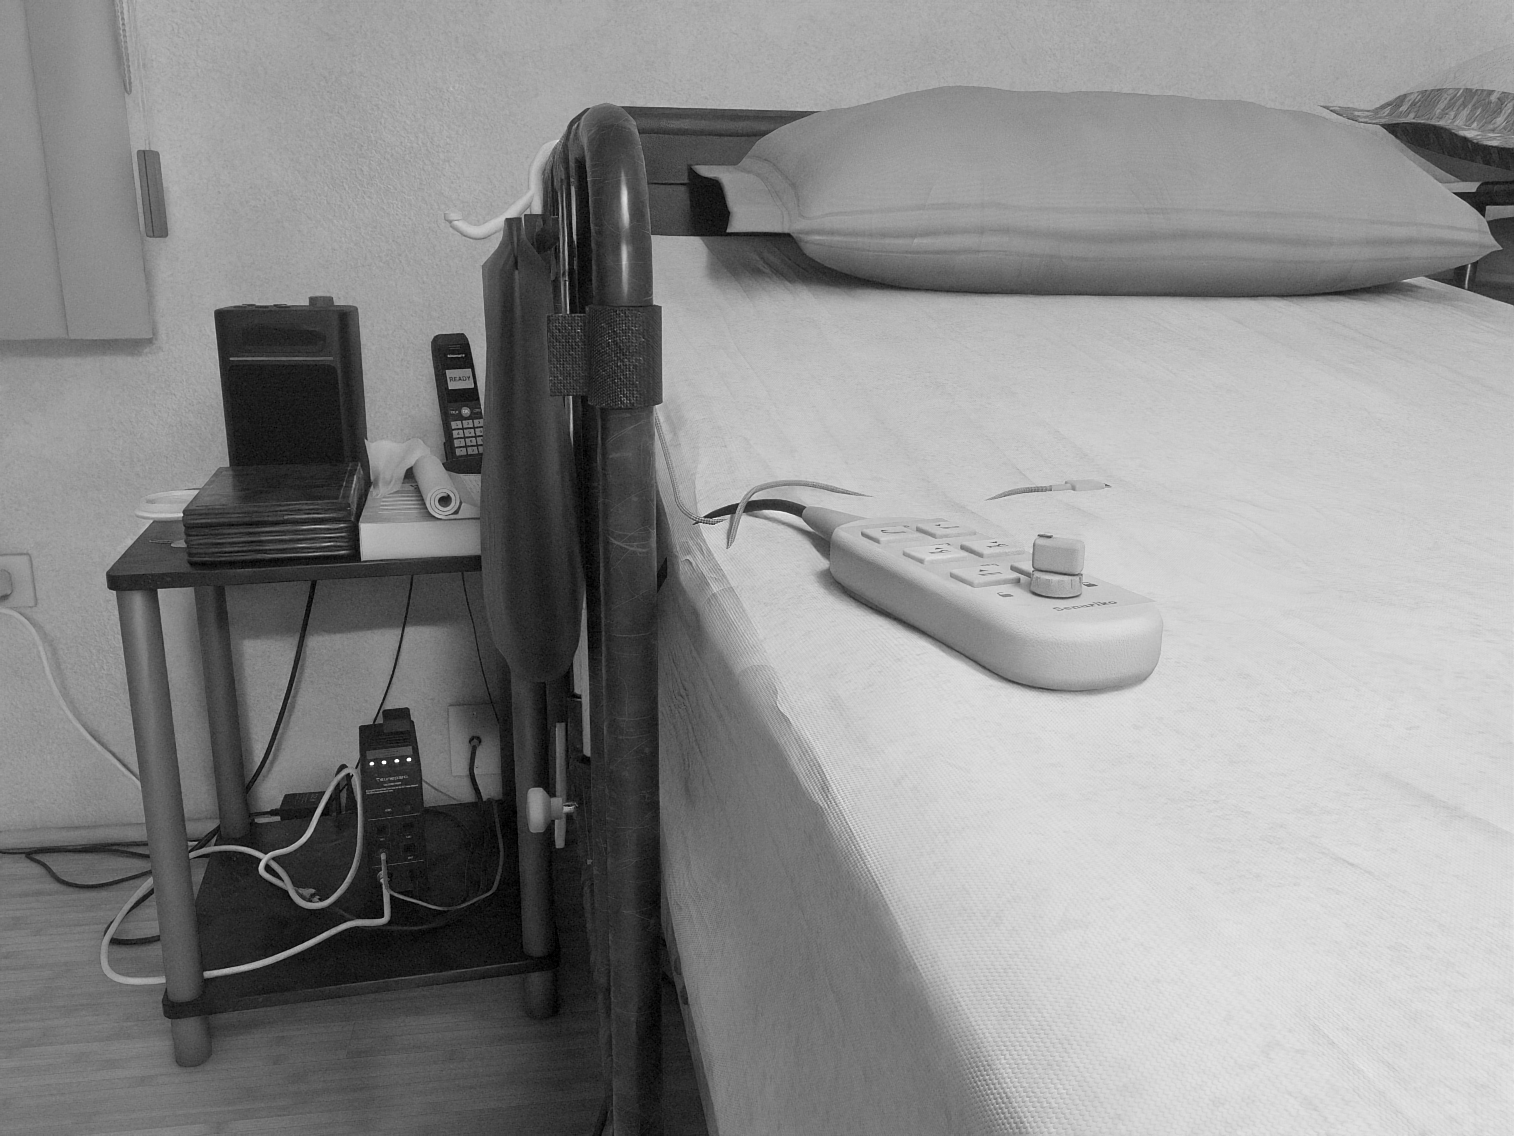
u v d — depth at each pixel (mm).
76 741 1688
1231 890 280
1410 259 1159
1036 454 770
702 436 782
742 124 1476
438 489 1165
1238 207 1127
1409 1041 226
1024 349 992
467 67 1547
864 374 907
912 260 1109
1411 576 548
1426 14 1710
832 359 946
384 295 1601
